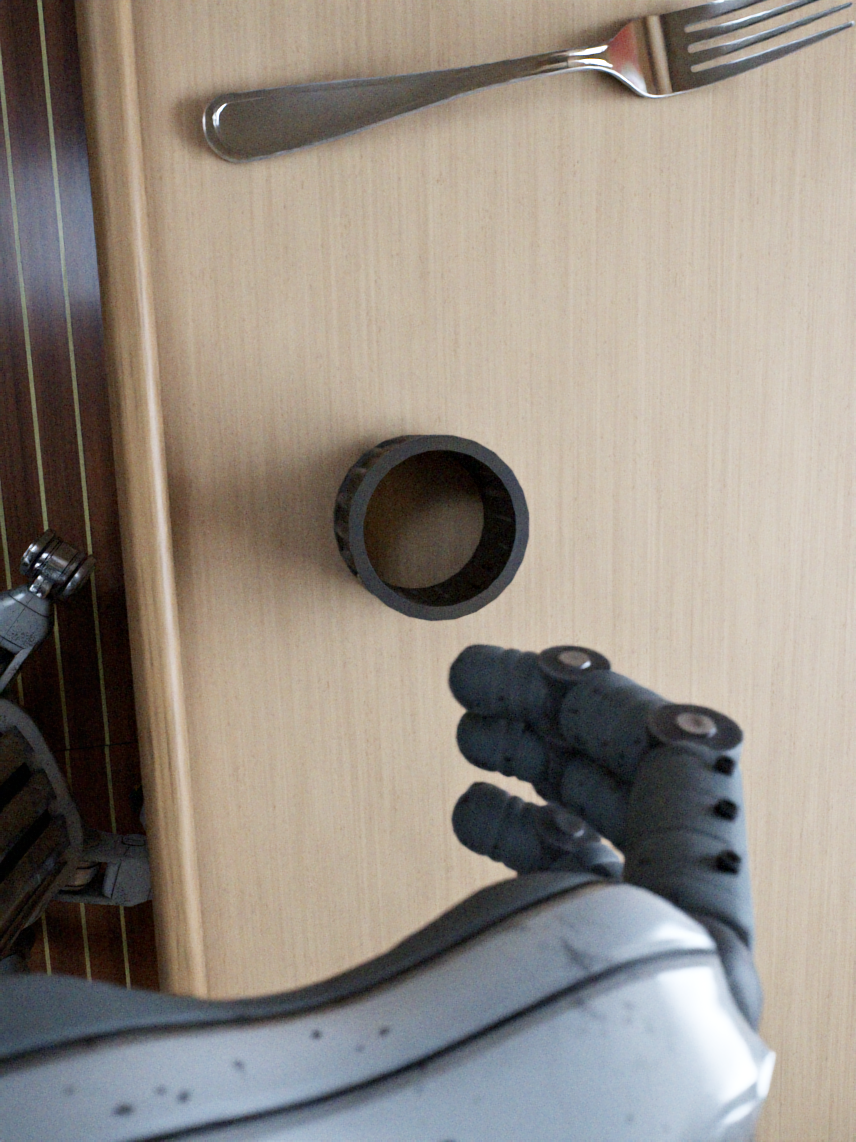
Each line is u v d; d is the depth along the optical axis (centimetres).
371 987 6.7
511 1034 6.3
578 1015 6.5
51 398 107.6
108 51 22.7
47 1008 5.8
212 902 28.5
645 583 30.7
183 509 26.5
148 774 25.6
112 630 113.3
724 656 32.0
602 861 13.7
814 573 32.4
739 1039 7.2
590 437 29.4
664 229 29.0
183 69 24.8
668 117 28.5
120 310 23.6
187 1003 6.3
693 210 29.2
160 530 24.8
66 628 111.9
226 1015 6.2
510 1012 6.4
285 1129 5.5
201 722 27.5
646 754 11.4
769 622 32.2
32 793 81.6
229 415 26.4
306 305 26.5
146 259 23.9
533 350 28.5
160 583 24.9
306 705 28.3
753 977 7.8
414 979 6.7
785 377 31.0
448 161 27.0
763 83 29.2
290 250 26.2
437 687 29.4
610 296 28.9
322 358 26.9
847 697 33.6
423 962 6.9
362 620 28.4
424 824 29.9
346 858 29.4
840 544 32.5
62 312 106.5
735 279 29.9
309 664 28.1
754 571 31.8
